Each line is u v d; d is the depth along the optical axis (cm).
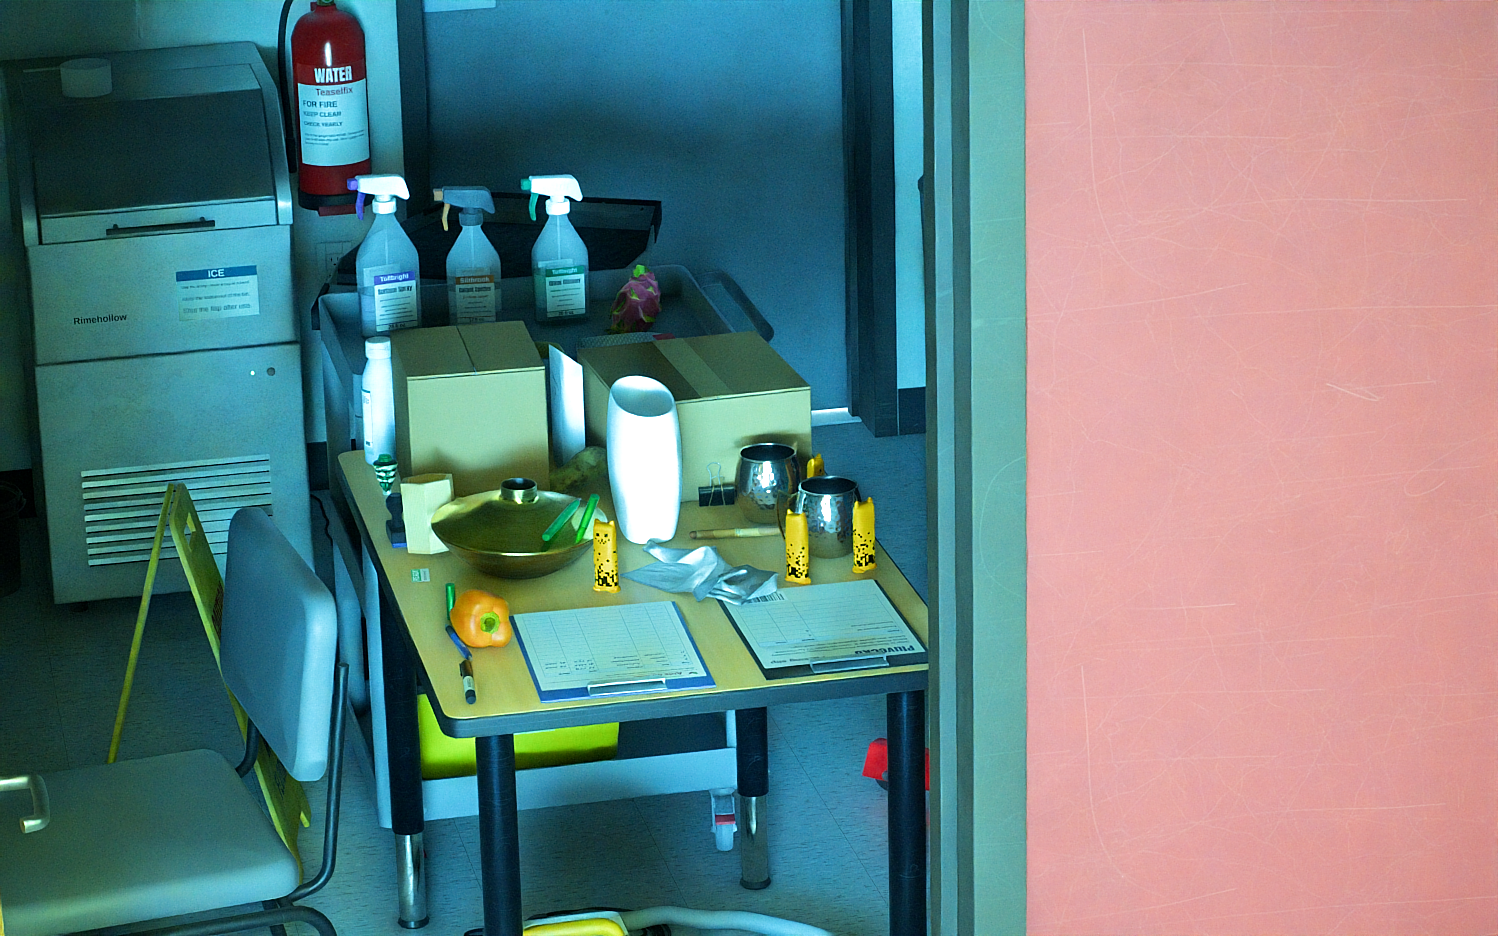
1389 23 358.3
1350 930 386.2
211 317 765.0
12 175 778.5
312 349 836.1
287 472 777.9
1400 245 365.2
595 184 856.2
